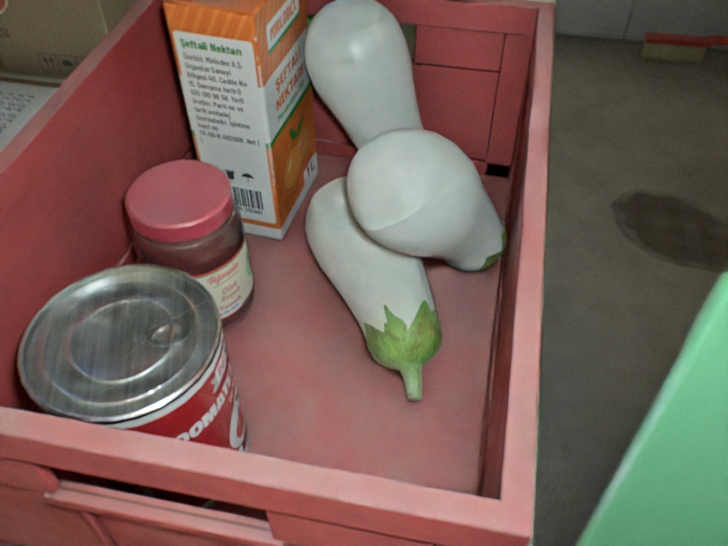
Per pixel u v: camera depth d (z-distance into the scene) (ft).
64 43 2.349
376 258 1.521
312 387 1.538
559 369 3.842
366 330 1.500
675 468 0.366
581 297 4.196
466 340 1.624
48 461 0.918
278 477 0.844
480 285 1.739
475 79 1.827
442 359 1.587
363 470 1.403
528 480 0.840
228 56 1.472
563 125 5.381
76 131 1.469
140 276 1.256
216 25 1.425
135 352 1.142
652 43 5.906
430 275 1.763
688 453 0.354
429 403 1.509
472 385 1.539
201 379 1.112
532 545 1.347
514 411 0.905
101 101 1.547
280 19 1.525
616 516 0.416
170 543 1.093
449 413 1.492
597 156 5.119
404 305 1.472
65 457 0.897
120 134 1.648
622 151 5.158
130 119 1.684
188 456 0.863
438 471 1.401
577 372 3.828
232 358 1.592
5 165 1.254
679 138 5.262
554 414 3.650
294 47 1.640
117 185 1.669
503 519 0.807
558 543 3.192
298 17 1.627
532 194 1.194
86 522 1.102
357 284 1.525
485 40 1.743
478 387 1.536
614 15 6.105
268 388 1.536
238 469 0.851
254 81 1.500
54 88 2.413
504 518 0.808
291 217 1.879
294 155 1.798
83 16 2.258
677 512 0.398
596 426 3.601
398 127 1.732
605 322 4.065
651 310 4.125
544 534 3.220
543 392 3.742
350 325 1.655
